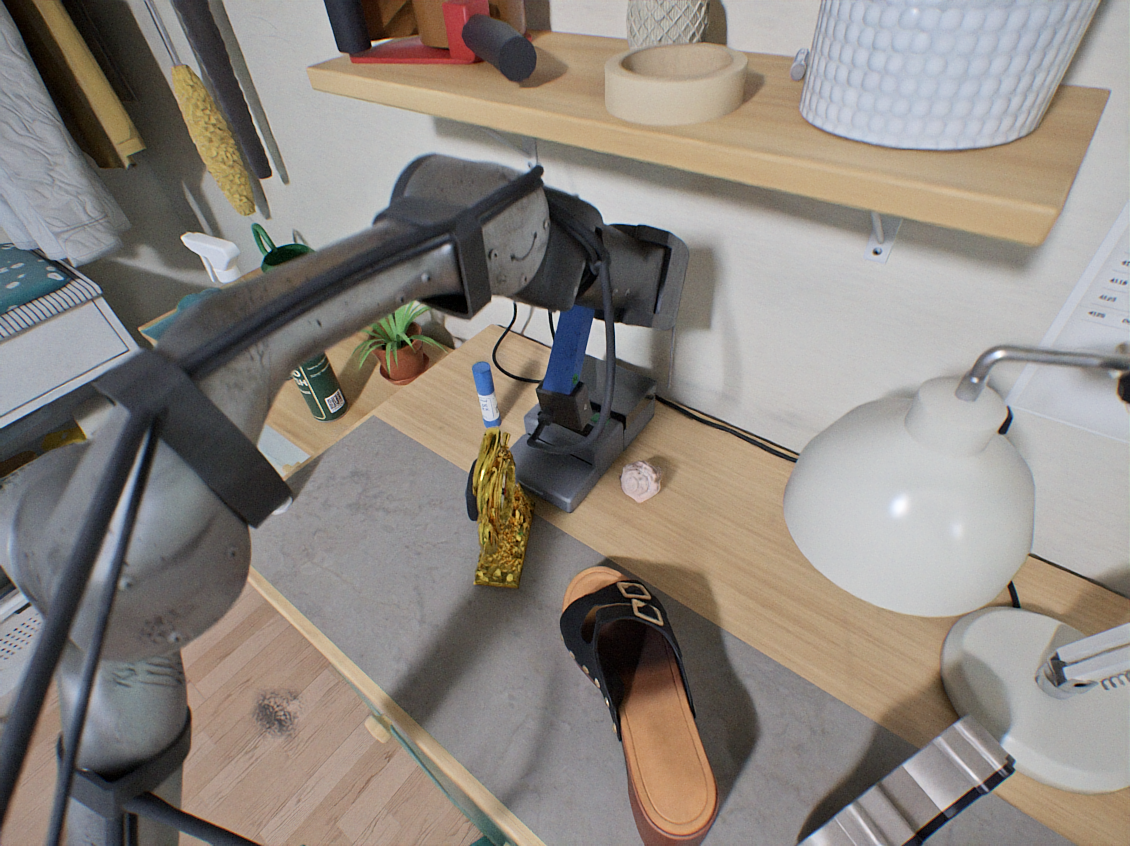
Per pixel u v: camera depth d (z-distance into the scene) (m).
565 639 0.520
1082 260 0.434
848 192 0.320
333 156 0.961
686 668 0.528
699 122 0.377
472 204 0.283
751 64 0.458
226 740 1.374
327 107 0.892
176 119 1.244
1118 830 0.427
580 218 0.360
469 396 0.810
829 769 0.465
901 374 0.576
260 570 0.633
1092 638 0.439
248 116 0.972
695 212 0.609
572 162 0.669
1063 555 0.585
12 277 1.179
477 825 1.120
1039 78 0.298
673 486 0.676
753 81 0.428
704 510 0.650
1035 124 0.325
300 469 0.733
